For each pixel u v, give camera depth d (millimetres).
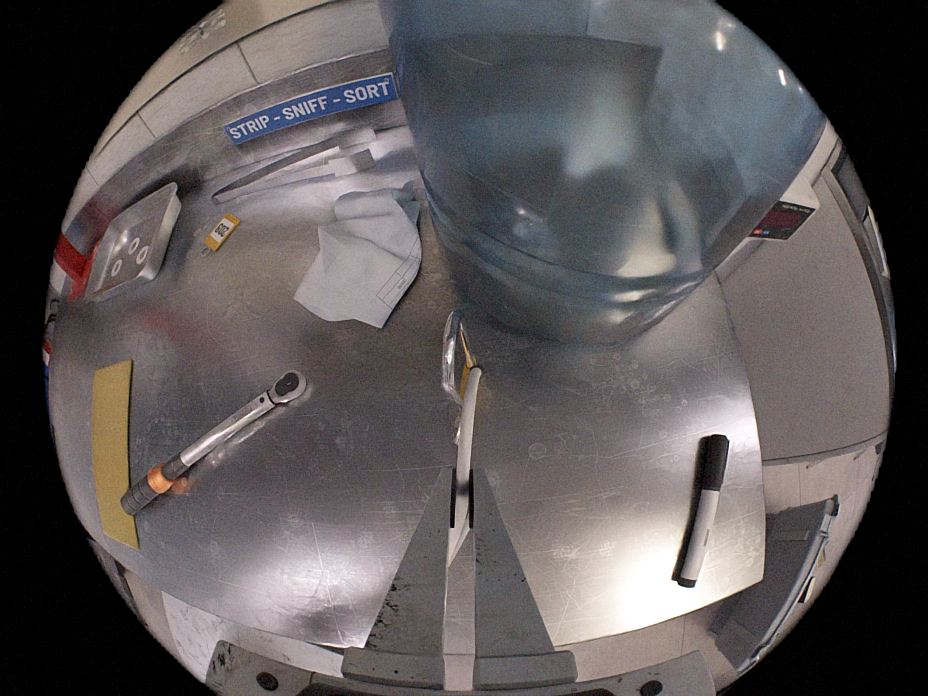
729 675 688
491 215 354
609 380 295
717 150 456
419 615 96
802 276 581
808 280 562
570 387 295
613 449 277
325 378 312
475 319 320
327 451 291
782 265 648
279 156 417
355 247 308
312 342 324
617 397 290
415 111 392
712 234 514
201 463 293
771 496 954
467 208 359
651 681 54
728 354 293
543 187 362
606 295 319
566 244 338
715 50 269
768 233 489
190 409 311
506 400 296
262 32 240
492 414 293
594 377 296
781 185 394
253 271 356
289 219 375
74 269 371
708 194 493
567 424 286
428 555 123
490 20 284
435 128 405
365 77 332
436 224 355
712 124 404
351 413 300
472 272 334
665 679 54
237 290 351
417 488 278
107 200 357
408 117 399
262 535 269
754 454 261
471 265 337
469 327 318
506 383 300
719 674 714
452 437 263
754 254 752
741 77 297
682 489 260
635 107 385
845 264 424
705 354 295
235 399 311
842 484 893
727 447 257
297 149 417
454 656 892
